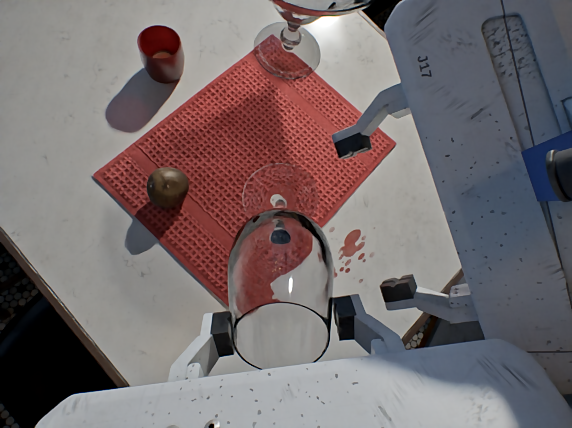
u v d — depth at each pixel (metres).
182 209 0.530
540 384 0.132
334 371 0.146
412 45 0.176
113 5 0.615
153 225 0.517
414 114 0.180
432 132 0.176
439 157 0.176
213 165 0.558
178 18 0.628
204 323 0.188
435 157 0.177
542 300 0.162
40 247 0.487
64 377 0.698
